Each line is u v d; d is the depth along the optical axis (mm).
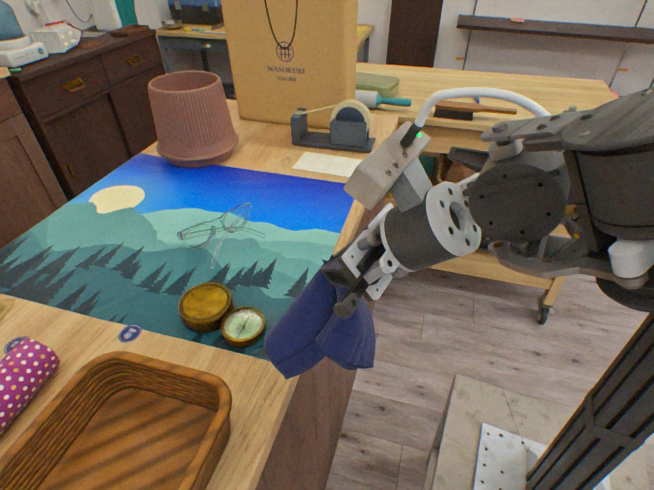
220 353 546
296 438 672
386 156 278
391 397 1461
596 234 220
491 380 1513
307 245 722
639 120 167
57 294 632
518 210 249
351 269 317
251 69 1073
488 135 246
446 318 1747
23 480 392
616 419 547
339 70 1009
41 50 1839
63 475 420
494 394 958
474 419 911
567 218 624
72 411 438
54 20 2239
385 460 1292
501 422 905
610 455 599
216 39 2741
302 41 993
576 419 642
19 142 1737
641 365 478
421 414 1411
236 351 547
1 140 1657
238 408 484
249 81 1096
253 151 1017
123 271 672
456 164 1744
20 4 2053
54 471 421
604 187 179
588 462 614
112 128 2244
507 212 253
